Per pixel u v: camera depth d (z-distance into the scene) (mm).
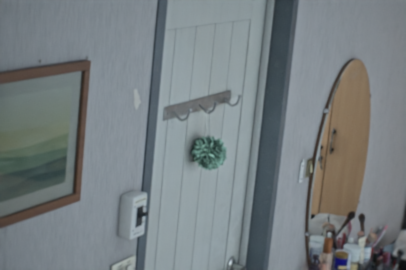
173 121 2991
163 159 2980
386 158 4688
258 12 3357
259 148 3504
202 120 3156
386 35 4341
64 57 2278
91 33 2356
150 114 2660
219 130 3276
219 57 3177
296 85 3533
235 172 3436
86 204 2477
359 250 4130
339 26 3805
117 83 2499
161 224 3046
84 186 2454
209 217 3333
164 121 2942
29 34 2147
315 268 3873
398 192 4990
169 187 3046
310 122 3722
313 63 3638
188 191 3163
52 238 2372
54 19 2217
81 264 2507
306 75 3599
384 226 4883
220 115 3262
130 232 2616
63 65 2246
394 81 4571
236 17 3220
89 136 2432
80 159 2380
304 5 3463
